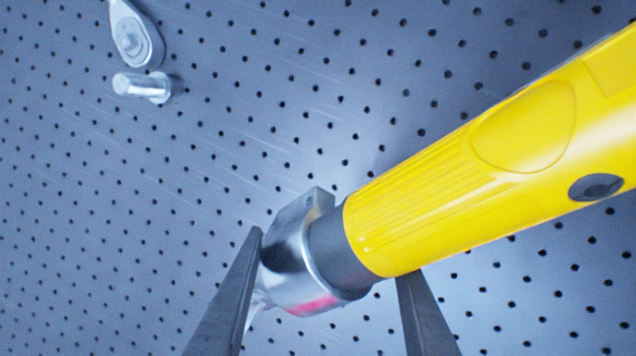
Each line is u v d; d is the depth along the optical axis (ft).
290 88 1.157
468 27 0.990
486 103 1.003
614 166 0.322
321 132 1.147
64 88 1.418
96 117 1.393
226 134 1.244
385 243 0.467
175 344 1.431
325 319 1.231
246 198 1.261
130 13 1.208
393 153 1.093
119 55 1.325
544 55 0.949
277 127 1.187
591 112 0.318
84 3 1.338
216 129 1.252
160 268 1.402
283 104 1.206
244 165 1.240
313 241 0.543
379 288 1.162
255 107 1.200
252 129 1.214
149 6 1.263
